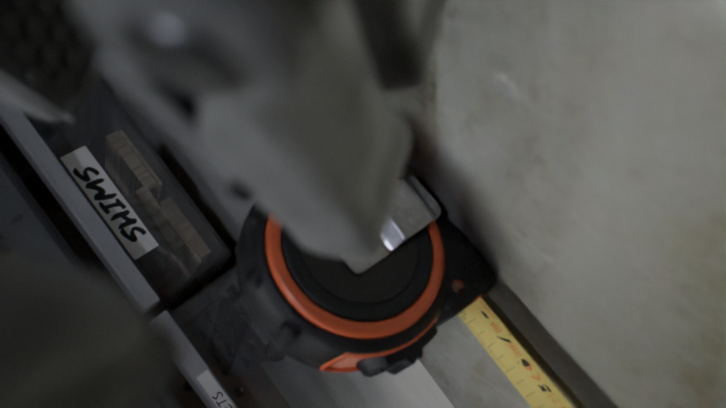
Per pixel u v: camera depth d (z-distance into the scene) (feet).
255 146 0.175
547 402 0.664
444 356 0.828
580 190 0.523
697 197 0.450
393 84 0.295
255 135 0.168
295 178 0.196
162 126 1.141
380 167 0.254
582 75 0.466
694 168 0.440
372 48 0.270
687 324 0.514
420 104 0.609
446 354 0.822
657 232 0.489
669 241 0.486
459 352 0.795
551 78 0.486
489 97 0.542
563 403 0.647
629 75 0.439
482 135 0.571
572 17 0.447
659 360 0.557
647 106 0.441
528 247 0.604
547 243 0.582
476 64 0.533
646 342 0.557
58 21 0.337
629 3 0.413
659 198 0.472
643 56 0.425
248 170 0.190
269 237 0.583
